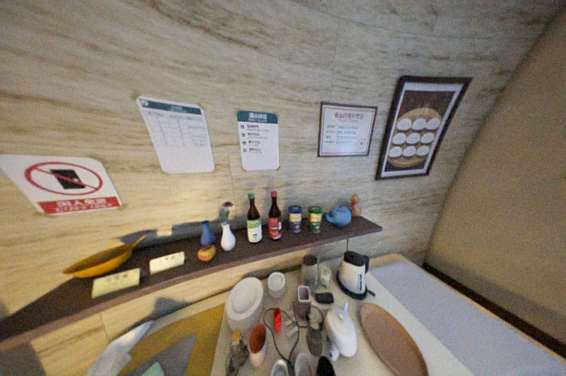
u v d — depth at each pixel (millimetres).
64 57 455
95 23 454
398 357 589
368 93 768
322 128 736
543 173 976
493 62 966
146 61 487
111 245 594
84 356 686
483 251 1167
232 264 512
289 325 654
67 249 564
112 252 557
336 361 568
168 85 512
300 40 601
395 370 547
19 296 573
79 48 457
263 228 739
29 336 398
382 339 626
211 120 572
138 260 552
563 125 940
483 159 1114
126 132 513
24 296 576
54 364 663
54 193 514
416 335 658
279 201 776
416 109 888
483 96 1033
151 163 553
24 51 444
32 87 457
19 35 439
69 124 483
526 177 1009
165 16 480
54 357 656
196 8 494
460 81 905
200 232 683
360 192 959
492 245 1132
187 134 559
